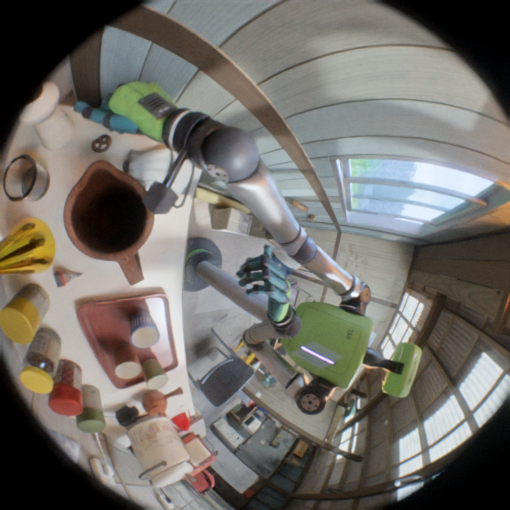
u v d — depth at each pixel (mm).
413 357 213
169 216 282
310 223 1814
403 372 205
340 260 1878
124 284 223
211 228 1213
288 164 513
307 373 2061
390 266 1434
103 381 150
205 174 746
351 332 364
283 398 1741
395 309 1344
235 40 69
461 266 415
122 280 219
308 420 1300
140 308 255
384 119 167
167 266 304
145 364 250
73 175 95
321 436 987
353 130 243
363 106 162
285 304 199
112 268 199
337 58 80
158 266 285
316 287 2099
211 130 119
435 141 128
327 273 401
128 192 174
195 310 1251
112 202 171
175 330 347
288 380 366
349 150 326
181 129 97
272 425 2331
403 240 1187
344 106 183
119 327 211
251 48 87
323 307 464
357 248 1727
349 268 1792
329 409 1472
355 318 393
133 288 241
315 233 2133
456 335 572
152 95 70
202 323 1351
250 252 1748
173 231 299
